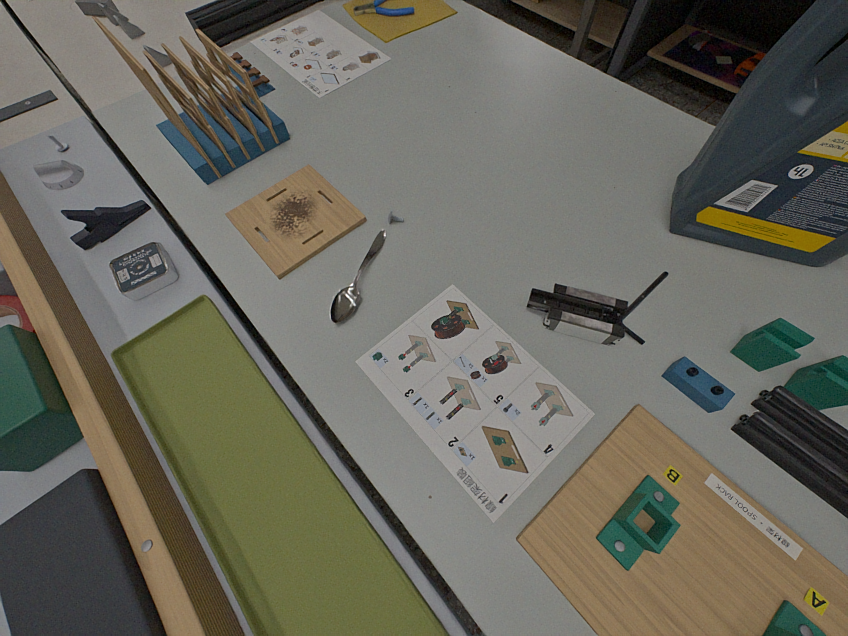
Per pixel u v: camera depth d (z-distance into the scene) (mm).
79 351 349
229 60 436
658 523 282
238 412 346
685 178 400
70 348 342
